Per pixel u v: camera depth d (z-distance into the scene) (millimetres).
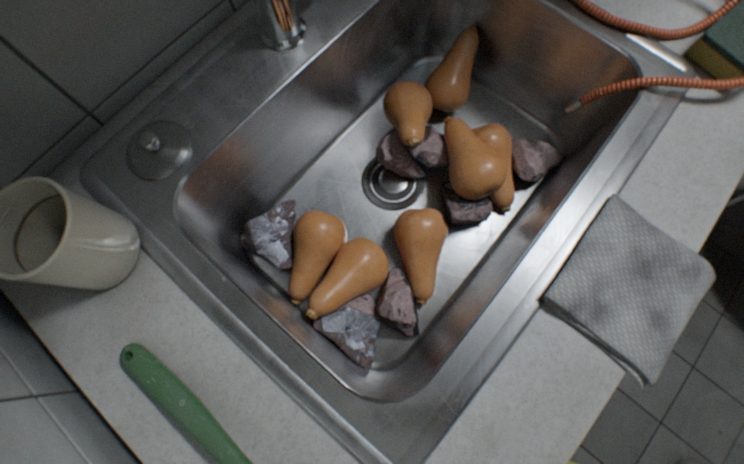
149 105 421
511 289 356
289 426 328
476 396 332
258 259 546
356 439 321
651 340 336
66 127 389
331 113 544
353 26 459
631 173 387
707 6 455
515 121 603
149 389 323
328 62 466
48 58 334
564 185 430
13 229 312
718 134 402
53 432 301
